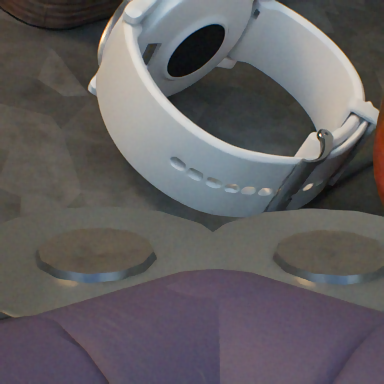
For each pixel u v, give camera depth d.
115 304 0.064
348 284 0.069
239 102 0.300
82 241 0.073
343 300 0.067
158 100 0.238
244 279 0.068
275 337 0.061
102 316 0.062
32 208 0.240
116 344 0.059
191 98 0.295
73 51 0.296
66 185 0.250
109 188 0.254
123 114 0.248
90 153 0.262
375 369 0.058
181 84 0.286
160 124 0.239
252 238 0.075
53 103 0.274
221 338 0.062
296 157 0.245
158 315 0.062
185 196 0.247
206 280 0.067
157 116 0.239
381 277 0.070
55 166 0.254
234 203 0.249
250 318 0.063
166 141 0.240
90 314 0.063
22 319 0.063
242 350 0.061
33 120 0.266
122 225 0.077
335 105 0.284
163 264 0.071
